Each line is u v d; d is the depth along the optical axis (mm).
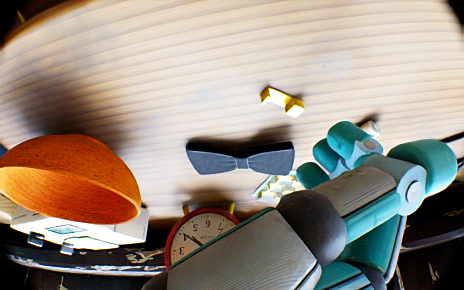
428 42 121
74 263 375
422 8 104
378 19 111
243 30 117
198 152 192
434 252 321
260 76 142
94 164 144
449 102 164
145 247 388
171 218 369
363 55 130
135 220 295
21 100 146
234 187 277
